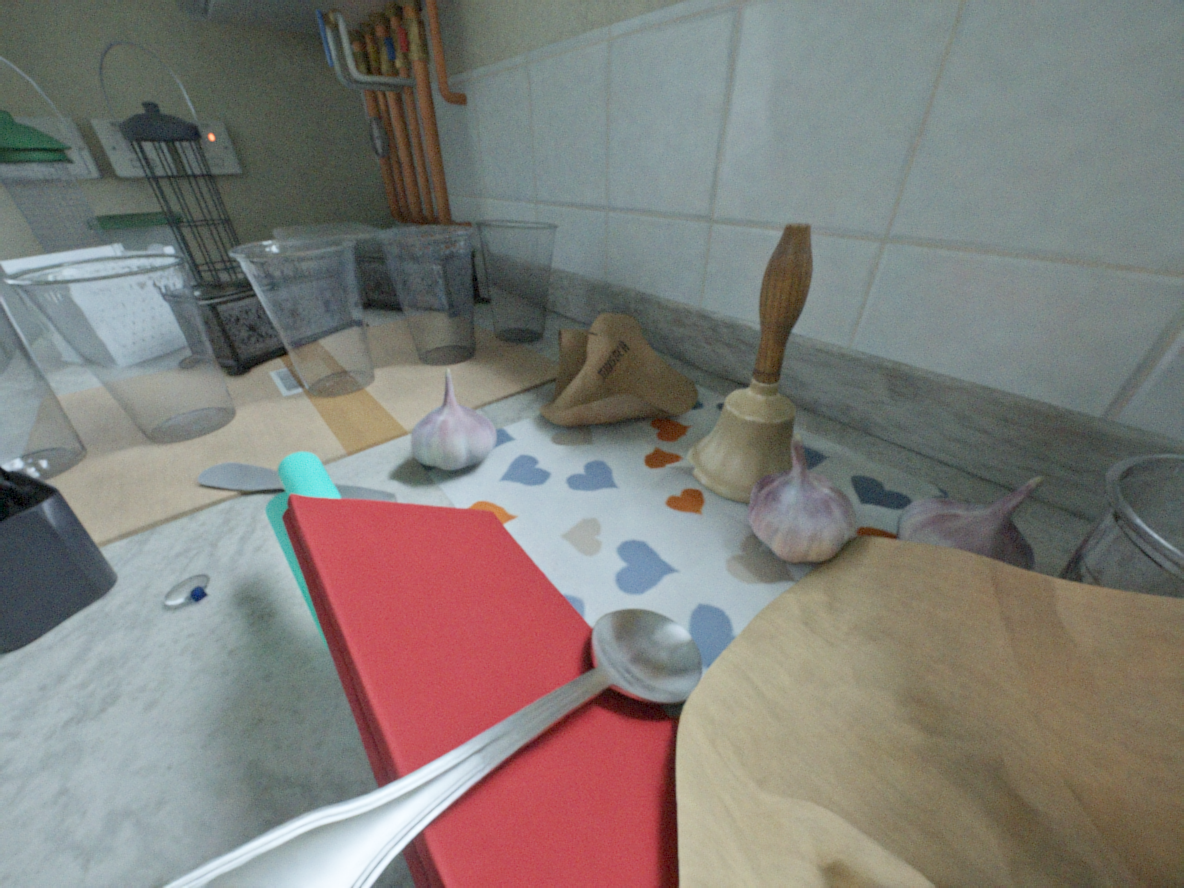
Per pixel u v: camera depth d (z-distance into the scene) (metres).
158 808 0.150
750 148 0.354
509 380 0.434
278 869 0.074
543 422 0.370
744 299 0.405
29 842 0.143
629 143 0.445
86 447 0.339
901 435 0.329
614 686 0.146
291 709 0.178
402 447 0.342
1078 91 0.218
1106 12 0.204
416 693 0.117
